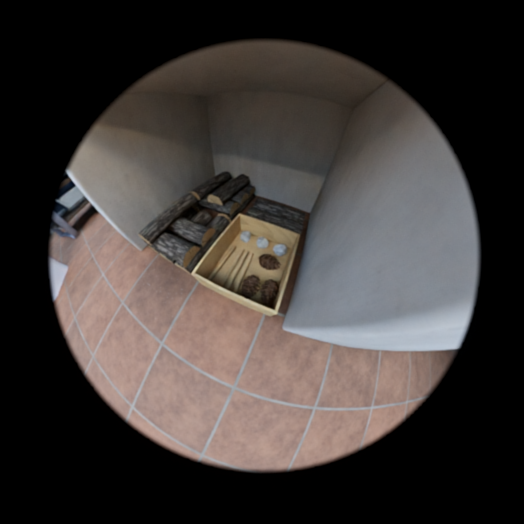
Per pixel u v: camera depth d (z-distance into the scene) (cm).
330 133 37.0
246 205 72.5
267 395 24.6
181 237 48.8
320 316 17.3
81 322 19.2
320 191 60.6
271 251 55.0
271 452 12.1
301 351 33.6
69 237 38.5
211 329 34.7
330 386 26.2
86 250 38.1
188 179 58.0
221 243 45.5
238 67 12.4
